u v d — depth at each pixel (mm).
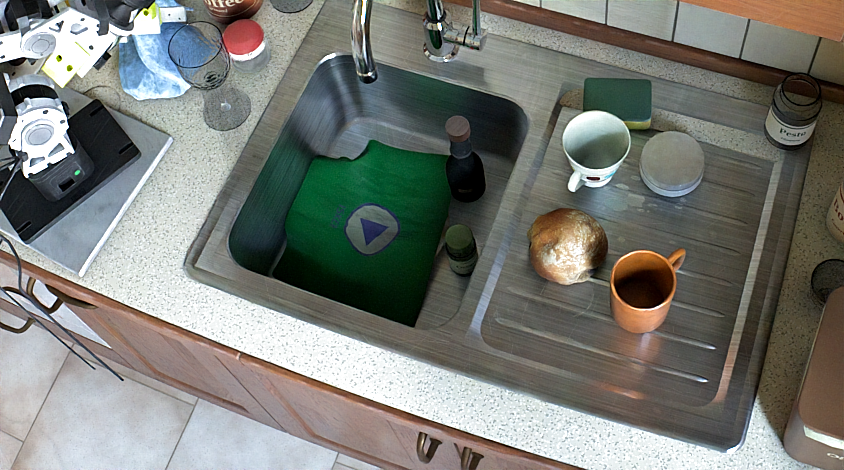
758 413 1215
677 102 1483
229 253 1317
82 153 1323
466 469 1367
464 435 1188
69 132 1319
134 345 1710
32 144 1234
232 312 1268
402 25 1550
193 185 1376
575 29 1535
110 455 1934
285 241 1500
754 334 1276
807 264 1338
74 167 1318
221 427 1993
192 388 1868
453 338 1261
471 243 1415
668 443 1191
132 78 1452
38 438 1940
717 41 1473
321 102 1542
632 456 1180
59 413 1978
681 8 1439
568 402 1215
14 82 1232
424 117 1586
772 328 1283
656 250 1350
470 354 1249
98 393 2014
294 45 1525
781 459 1180
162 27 1494
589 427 1200
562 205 1384
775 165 1431
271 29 1541
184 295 1278
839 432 1012
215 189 1374
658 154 1398
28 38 1122
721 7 890
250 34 1459
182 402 2019
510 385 1225
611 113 1377
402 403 1209
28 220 1304
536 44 1540
